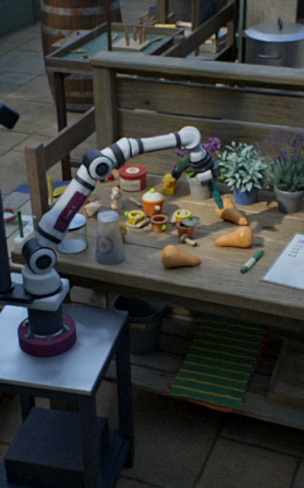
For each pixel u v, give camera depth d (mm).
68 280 2529
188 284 2281
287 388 2701
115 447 2633
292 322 2290
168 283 2301
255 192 2690
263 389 2711
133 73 2918
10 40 7630
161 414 2990
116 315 2456
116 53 2921
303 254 2409
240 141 2887
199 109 2887
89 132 3120
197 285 2276
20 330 2319
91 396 2163
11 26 7732
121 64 2845
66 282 2287
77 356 2280
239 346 2888
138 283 2342
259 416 2612
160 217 2573
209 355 2843
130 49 4578
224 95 2827
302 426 2565
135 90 2947
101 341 2340
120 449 2640
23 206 3593
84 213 2647
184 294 2298
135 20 8230
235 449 2827
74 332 2317
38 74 6699
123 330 2445
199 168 2275
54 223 2153
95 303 3652
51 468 2433
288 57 3972
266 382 2742
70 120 5737
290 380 2738
